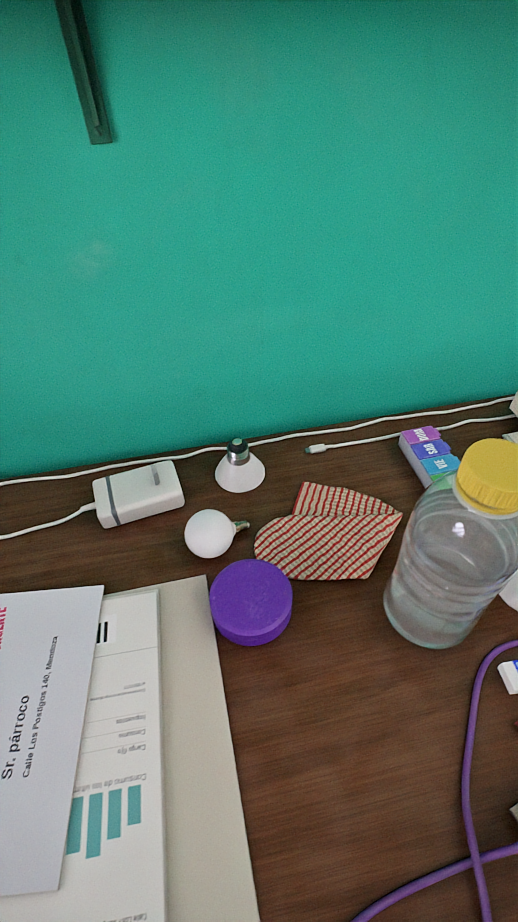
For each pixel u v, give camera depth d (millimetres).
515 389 716
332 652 444
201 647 447
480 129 440
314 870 340
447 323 598
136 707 408
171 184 421
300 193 449
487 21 382
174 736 398
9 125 369
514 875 336
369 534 504
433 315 584
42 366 526
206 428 645
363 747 391
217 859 344
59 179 401
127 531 542
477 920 321
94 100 365
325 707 412
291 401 641
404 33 377
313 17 359
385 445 621
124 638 449
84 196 414
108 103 371
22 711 406
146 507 537
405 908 326
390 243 504
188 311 514
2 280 451
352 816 361
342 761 385
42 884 331
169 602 479
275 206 453
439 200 481
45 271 453
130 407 593
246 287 507
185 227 450
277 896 332
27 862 339
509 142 454
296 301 532
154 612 466
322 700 416
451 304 578
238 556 516
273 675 431
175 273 480
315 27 363
